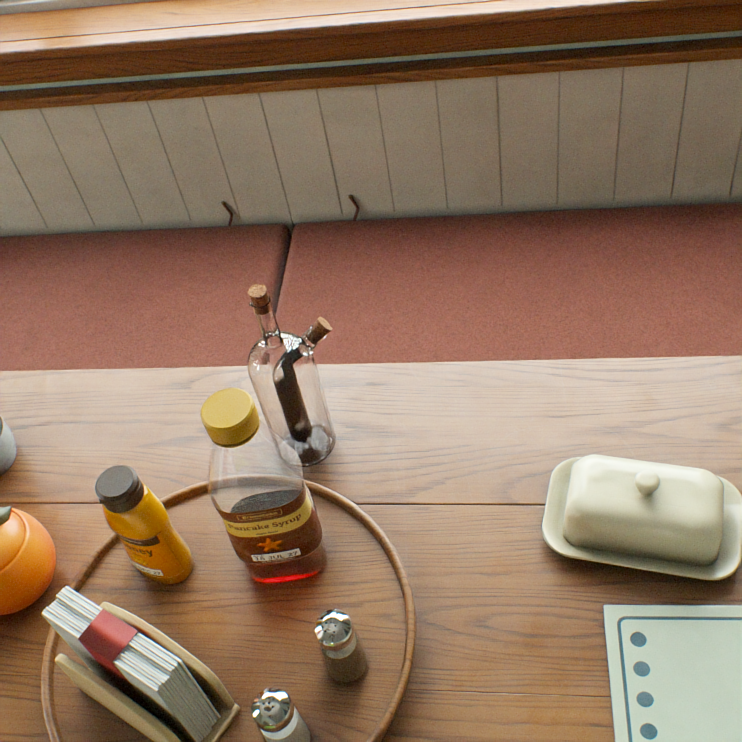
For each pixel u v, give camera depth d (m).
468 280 1.638
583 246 1.651
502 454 1.031
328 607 0.900
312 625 0.890
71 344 1.674
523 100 1.564
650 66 1.496
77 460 1.109
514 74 1.512
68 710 0.870
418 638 0.910
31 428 1.151
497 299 1.599
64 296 1.758
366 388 1.117
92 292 1.754
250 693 0.856
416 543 0.976
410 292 1.639
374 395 1.109
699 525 0.879
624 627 0.883
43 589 0.971
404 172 1.701
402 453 1.050
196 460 1.084
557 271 1.622
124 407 1.152
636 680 0.850
